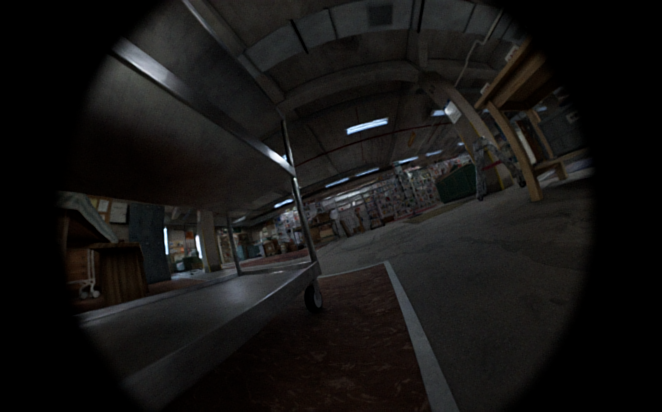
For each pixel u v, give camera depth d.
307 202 8.601
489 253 0.219
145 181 0.131
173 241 3.963
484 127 0.880
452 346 0.083
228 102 0.318
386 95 2.208
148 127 0.063
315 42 0.833
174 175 0.190
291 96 1.978
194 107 0.099
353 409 0.051
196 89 0.189
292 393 0.082
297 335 0.259
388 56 1.321
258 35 0.669
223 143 0.206
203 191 0.326
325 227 7.538
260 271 0.527
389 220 6.378
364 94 2.499
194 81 0.159
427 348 0.107
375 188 7.500
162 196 0.216
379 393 0.066
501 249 0.184
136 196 0.135
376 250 1.126
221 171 0.289
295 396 0.077
